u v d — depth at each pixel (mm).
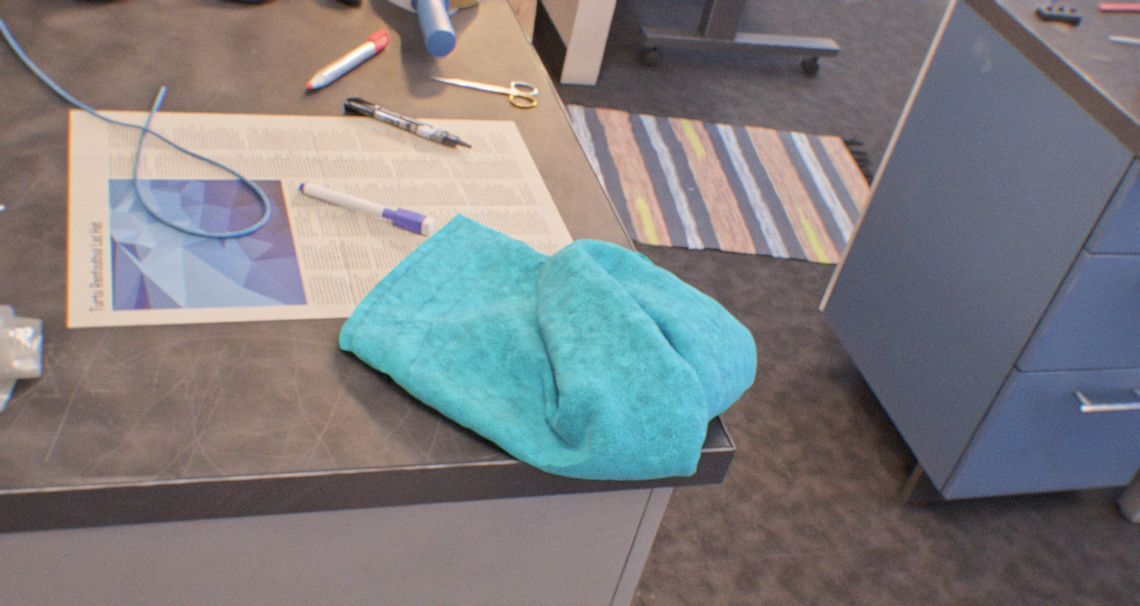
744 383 928
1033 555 2201
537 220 1078
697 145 3148
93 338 847
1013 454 2082
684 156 3088
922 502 2251
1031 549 2212
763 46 3511
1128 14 2053
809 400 2420
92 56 1142
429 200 1067
